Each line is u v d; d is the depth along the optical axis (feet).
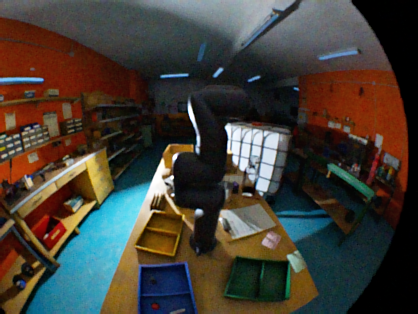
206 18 4.482
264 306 0.546
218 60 10.786
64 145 5.542
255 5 2.578
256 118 20.820
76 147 6.518
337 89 4.778
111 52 7.736
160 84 20.906
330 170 3.298
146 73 15.441
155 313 0.684
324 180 6.235
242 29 4.697
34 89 3.116
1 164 1.699
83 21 3.182
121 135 10.800
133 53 8.784
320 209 4.026
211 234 1.440
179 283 1.072
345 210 2.420
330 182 5.739
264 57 8.162
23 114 2.823
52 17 1.781
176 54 9.882
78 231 4.170
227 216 2.115
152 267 1.226
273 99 19.763
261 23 3.192
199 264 1.326
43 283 1.390
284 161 4.491
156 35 6.370
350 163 3.728
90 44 5.632
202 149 1.111
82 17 2.861
